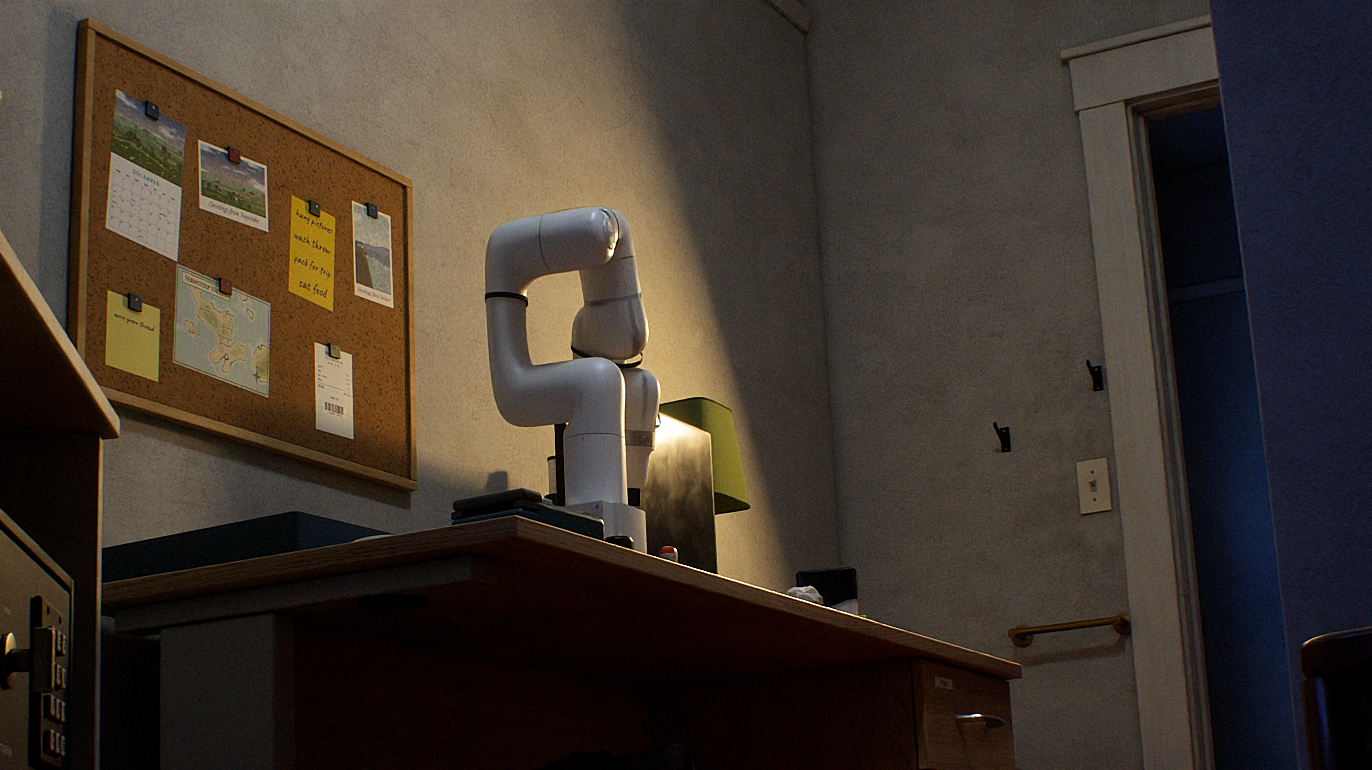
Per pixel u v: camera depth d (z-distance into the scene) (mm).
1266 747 6711
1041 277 4509
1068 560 4360
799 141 4793
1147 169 4478
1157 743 4170
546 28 3804
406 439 3182
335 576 2315
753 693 3299
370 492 3102
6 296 1345
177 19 2863
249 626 2371
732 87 4505
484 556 2252
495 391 2683
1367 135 1821
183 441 2745
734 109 4496
